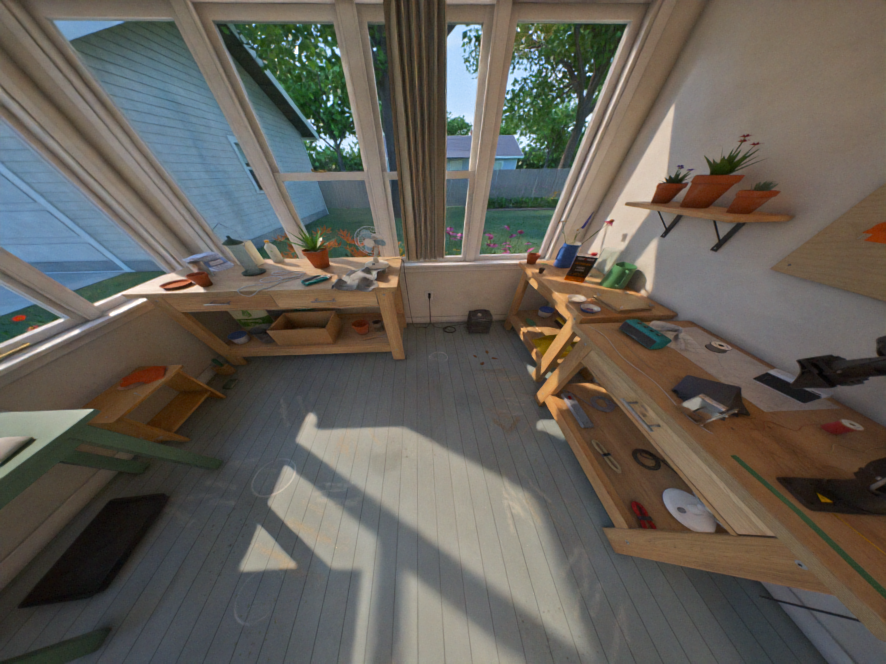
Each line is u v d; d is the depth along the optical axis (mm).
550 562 879
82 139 1110
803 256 693
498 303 2123
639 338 873
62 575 862
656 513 862
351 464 1181
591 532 950
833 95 637
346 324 1923
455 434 1310
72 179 1104
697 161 952
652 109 1119
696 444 565
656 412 660
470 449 1238
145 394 1097
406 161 1171
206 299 1272
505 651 717
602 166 1307
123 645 734
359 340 1738
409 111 1027
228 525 982
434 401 1499
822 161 660
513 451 1227
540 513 1004
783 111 724
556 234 1628
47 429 666
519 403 1479
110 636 749
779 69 727
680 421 609
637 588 822
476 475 1132
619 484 942
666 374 748
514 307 1928
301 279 1314
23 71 952
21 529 886
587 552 901
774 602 792
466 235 1623
